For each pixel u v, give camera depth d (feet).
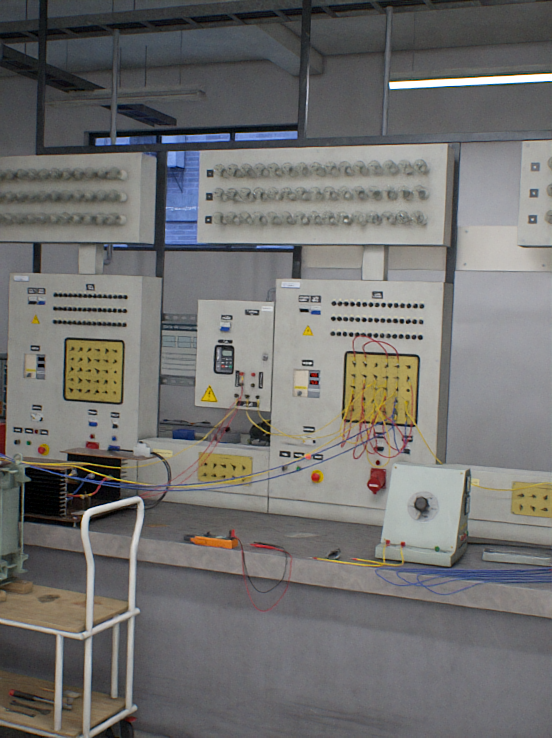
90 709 13.167
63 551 14.473
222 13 16.604
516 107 23.510
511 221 23.643
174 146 16.884
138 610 13.386
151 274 27.236
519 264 15.011
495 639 12.210
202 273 26.669
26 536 14.425
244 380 15.832
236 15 16.757
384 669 12.745
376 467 15.080
